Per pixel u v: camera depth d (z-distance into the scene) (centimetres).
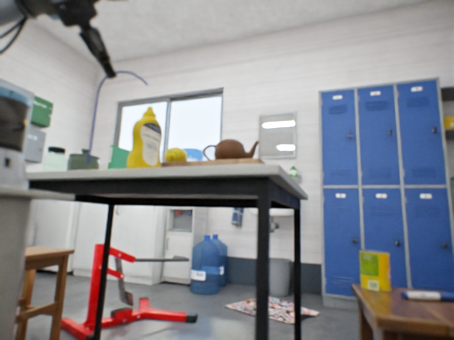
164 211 304.1
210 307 215.1
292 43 327.2
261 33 342.4
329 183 242.8
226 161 81.9
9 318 55.7
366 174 234.1
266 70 332.5
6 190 52.0
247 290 274.2
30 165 331.4
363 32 301.3
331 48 310.2
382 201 226.5
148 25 336.6
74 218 323.2
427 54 276.0
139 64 402.4
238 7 302.6
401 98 235.2
